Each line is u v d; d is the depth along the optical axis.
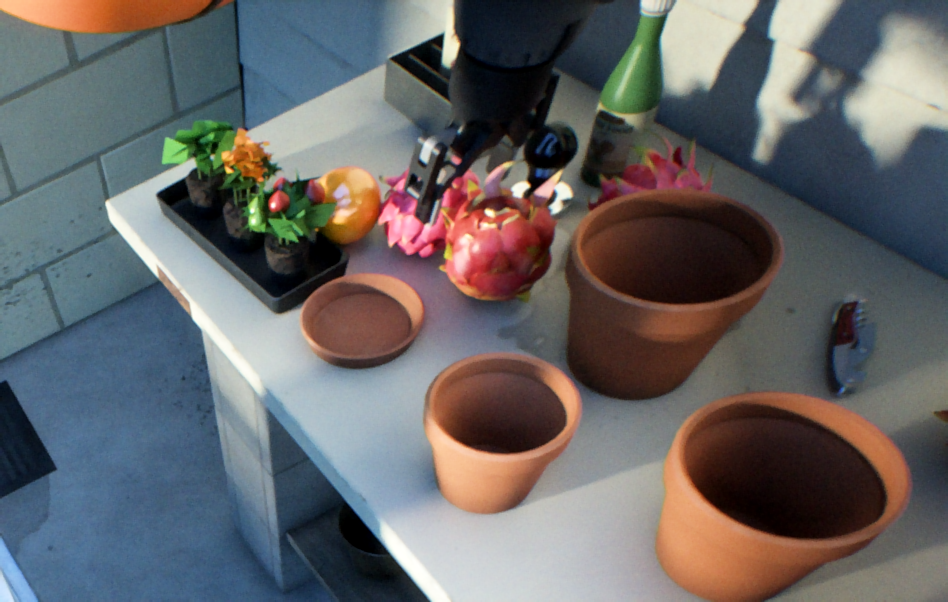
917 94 0.750
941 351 0.741
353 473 0.811
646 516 0.721
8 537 1.876
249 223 0.902
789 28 0.820
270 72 1.761
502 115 0.696
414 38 1.318
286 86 1.728
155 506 1.831
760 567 0.601
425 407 0.708
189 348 2.060
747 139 0.911
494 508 0.743
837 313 0.774
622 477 0.745
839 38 0.786
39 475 1.949
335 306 0.921
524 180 0.970
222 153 0.945
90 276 2.110
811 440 0.626
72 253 2.042
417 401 0.839
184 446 1.901
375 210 0.929
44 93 1.734
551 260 0.821
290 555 1.545
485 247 0.799
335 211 0.925
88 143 1.852
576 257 0.718
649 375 0.747
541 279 0.886
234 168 0.943
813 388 0.750
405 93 1.057
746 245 0.715
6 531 1.886
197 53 1.804
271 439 1.264
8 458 1.999
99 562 1.786
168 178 1.123
